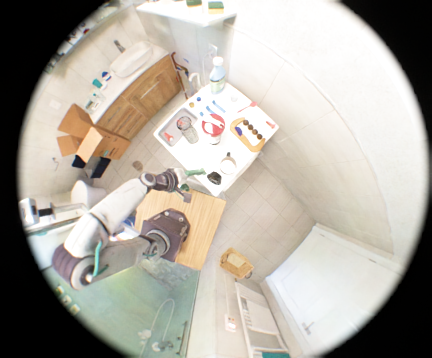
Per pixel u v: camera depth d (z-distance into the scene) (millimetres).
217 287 939
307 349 332
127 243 245
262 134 723
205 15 270
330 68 269
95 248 123
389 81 127
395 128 190
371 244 650
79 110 674
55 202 833
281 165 1239
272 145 1075
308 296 836
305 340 426
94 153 1005
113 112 892
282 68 421
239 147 713
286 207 1584
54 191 858
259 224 1555
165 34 625
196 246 710
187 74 964
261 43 371
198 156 698
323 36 193
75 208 350
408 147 167
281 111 665
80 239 101
